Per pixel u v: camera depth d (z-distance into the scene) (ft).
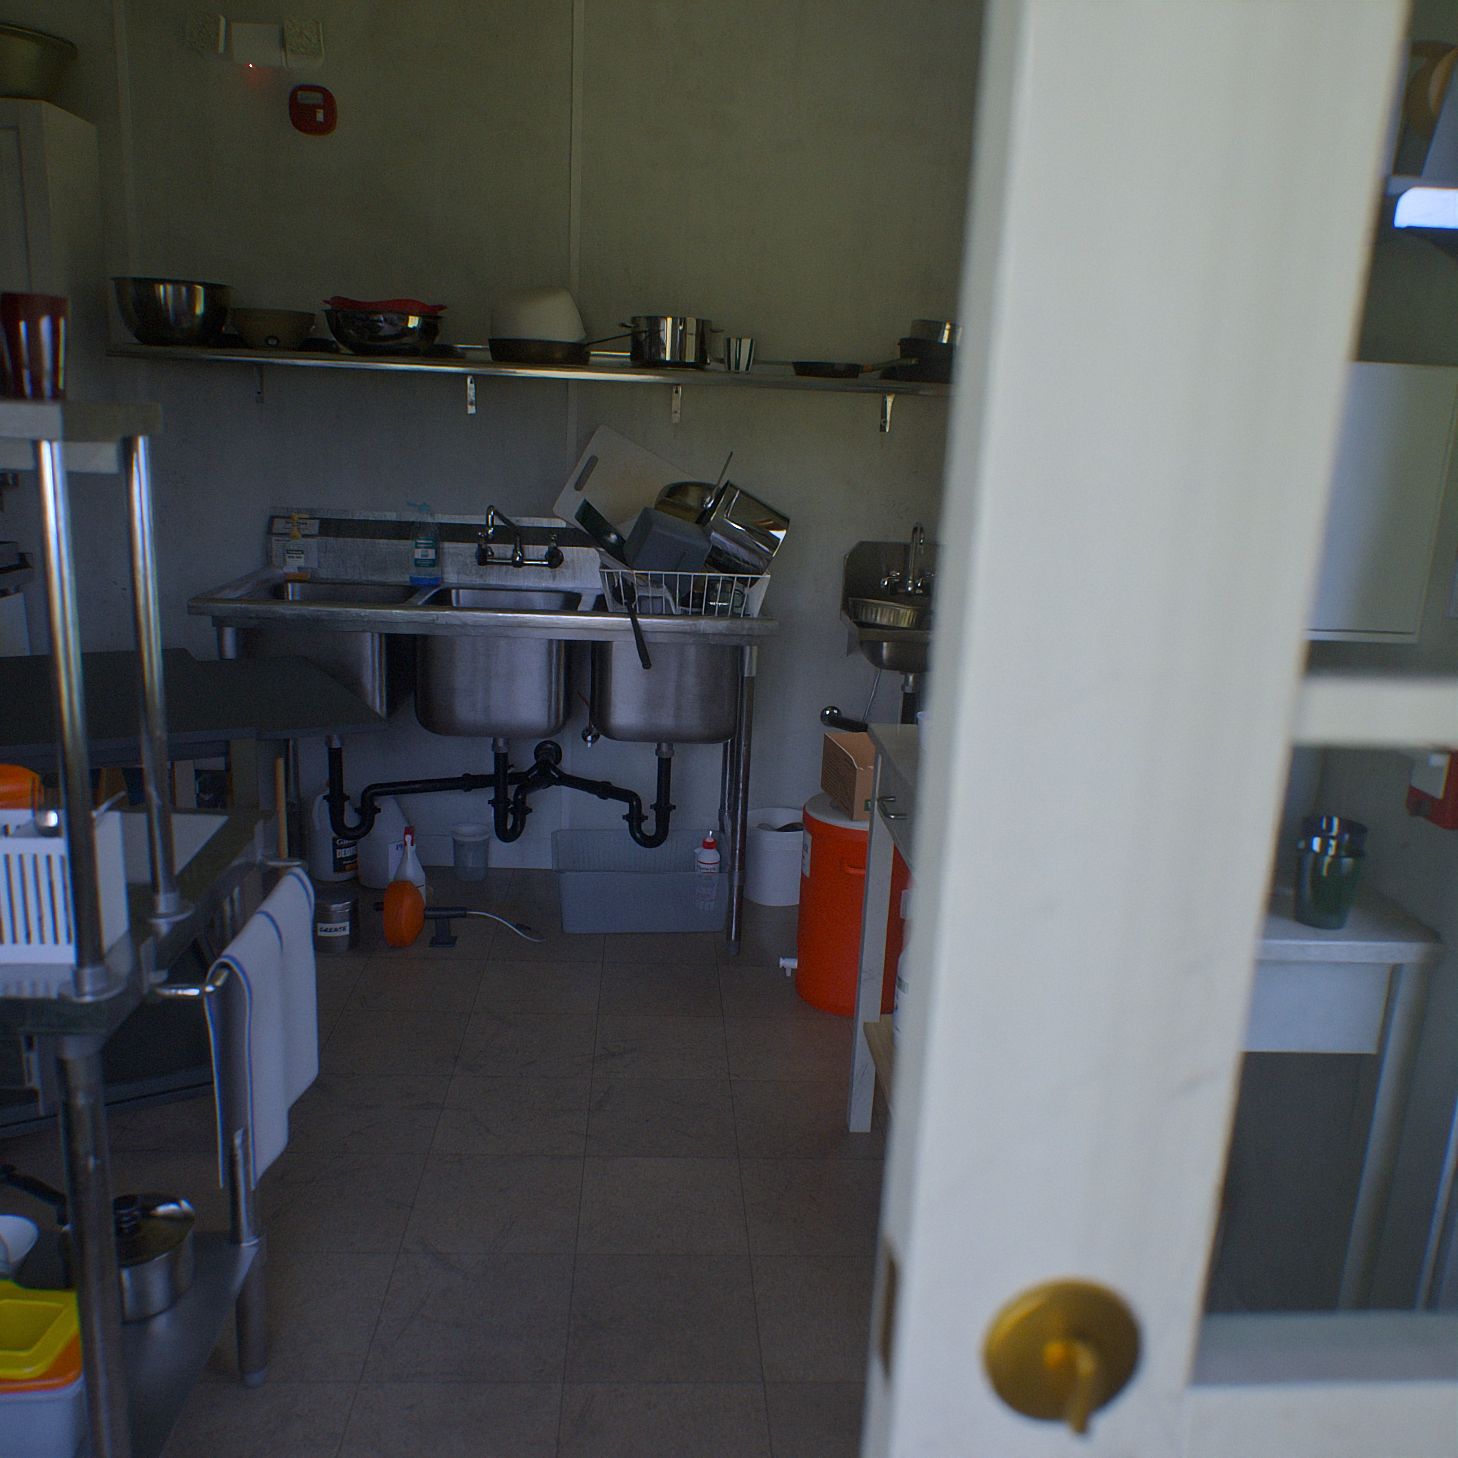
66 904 4.664
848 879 10.176
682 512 11.288
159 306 11.027
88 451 4.237
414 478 12.437
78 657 3.770
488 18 11.484
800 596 12.909
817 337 12.301
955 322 12.331
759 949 11.687
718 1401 6.352
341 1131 8.512
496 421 12.344
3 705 7.877
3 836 4.358
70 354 11.167
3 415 3.537
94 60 11.410
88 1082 4.184
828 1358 6.676
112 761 7.348
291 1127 8.531
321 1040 9.688
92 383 11.621
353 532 12.415
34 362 11.041
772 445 12.529
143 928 4.491
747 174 11.912
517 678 10.809
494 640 10.720
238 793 7.703
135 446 4.198
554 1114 8.833
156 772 4.469
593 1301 7.017
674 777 13.309
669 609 12.380
